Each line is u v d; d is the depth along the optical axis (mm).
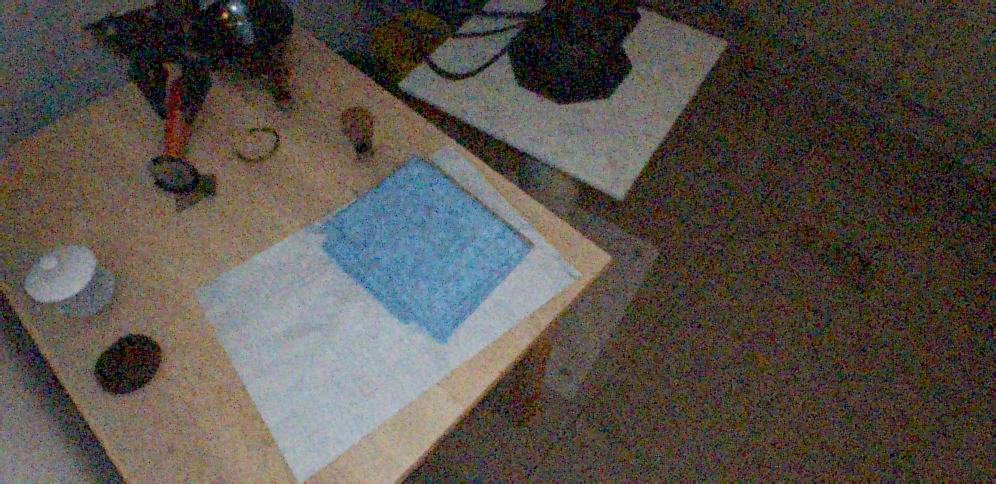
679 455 1330
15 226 777
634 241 1638
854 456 1330
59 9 1111
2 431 506
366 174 827
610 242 1636
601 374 1436
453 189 758
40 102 1185
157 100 840
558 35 885
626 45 999
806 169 1802
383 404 644
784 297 1556
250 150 852
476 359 674
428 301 686
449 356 675
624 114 907
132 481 600
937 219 1699
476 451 1334
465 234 731
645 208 1718
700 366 1448
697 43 1003
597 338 1475
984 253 1634
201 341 686
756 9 1920
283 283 728
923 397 1407
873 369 1445
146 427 631
